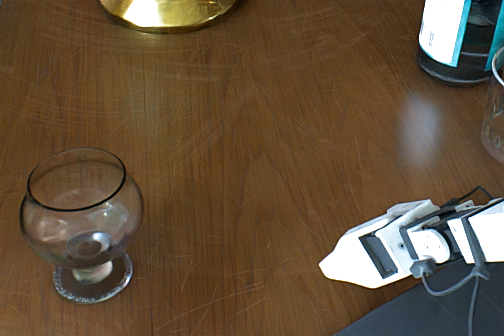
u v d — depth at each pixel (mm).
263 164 611
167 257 531
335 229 565
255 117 655
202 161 608
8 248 525
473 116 683
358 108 677
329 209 580
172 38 733
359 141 643
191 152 614
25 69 677
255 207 575
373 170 618
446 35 681
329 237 559
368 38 764
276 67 713
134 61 700
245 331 491
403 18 799
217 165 606
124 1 739
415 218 459
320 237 558
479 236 377
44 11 749
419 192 603
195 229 553
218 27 755
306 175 606
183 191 581
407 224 451
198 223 558
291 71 710
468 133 664
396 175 615
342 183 603
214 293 512
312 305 511
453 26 672
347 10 801
